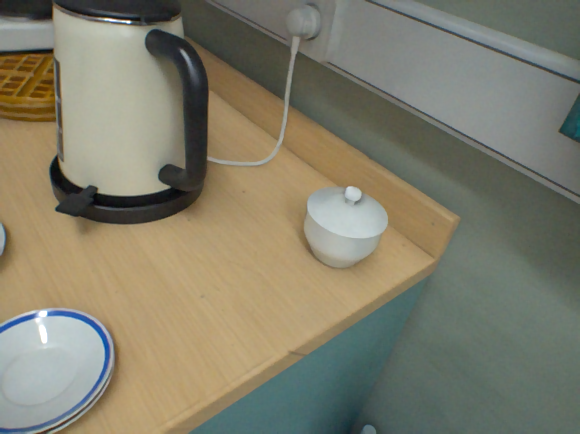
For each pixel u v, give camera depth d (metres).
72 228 0.470
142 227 0.488
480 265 0.514
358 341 0.514
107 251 0.451
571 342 0.457
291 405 0.486
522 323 0.494
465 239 0.520
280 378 0.417
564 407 0.484
